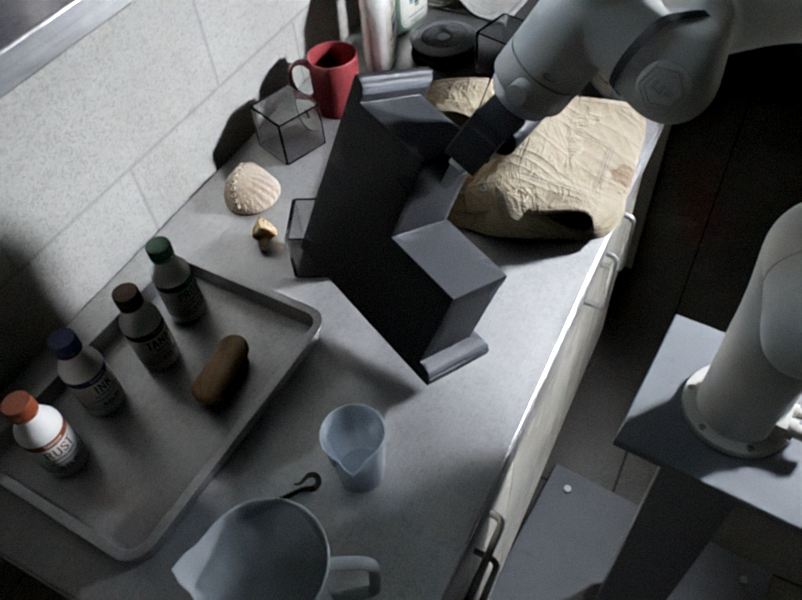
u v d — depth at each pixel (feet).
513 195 3.190
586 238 3.112
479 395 2.740
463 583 3.329
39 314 2.962
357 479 2.553
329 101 3.808
